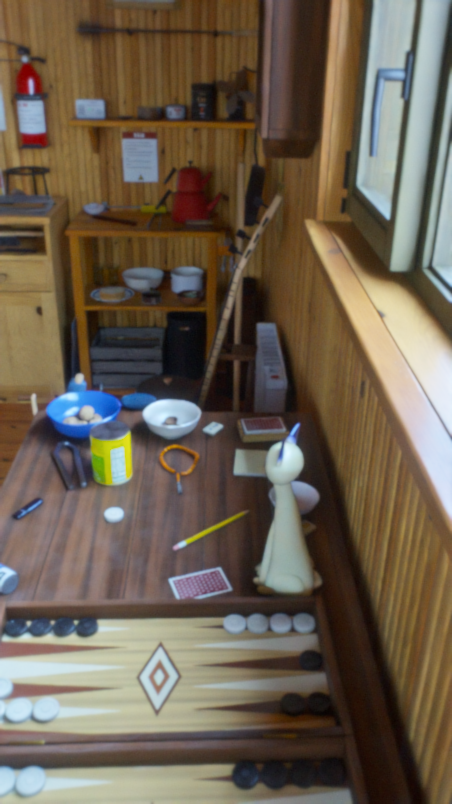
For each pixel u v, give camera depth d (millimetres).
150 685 956
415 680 898
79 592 1122
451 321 1025
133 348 3213
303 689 955
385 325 1061
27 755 832
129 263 3365
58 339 3104
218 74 2997
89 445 1520
